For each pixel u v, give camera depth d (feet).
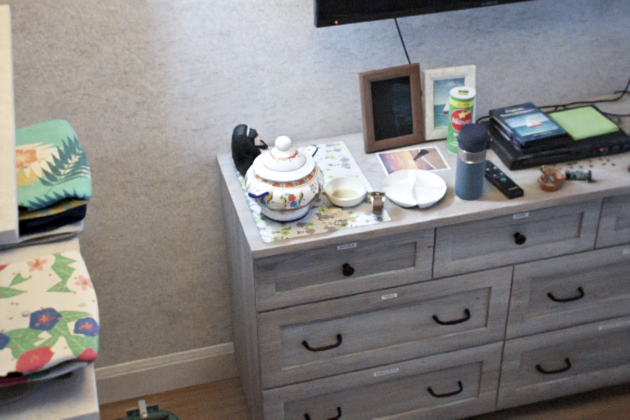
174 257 9.266
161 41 8.037
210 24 8.072
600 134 8.593
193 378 10.117
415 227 7.783
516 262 8.418
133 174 8.650
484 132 7.703
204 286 9.555
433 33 8.700
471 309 8.616
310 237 7.595
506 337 8.904
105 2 7.731
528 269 8.504
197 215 9.075
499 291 8.555
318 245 7.612
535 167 8.426
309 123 8.859
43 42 7.773
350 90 8.787
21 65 7.827
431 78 8.633
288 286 7.895
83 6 7.701
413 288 8.254
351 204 7.850
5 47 4.757
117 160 8.530
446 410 9.231
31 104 8.031
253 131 8.165
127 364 9.806
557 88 9.411
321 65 8.566
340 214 7.854
